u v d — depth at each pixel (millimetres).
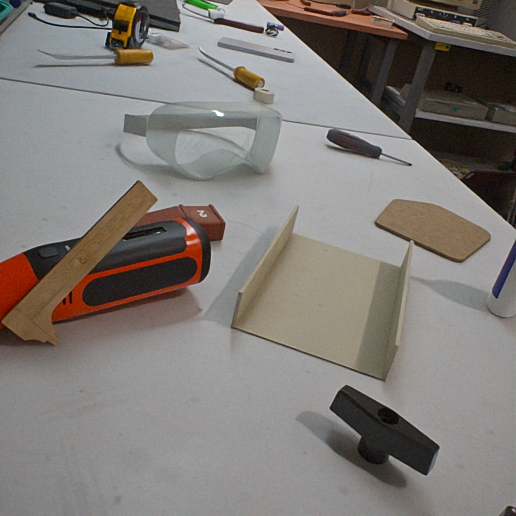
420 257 568
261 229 552
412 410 373
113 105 781
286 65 1244
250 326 414
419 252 577
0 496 266
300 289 470
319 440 335
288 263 503
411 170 797
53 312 362
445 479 328
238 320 415
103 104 777
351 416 329
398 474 325
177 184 602
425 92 2539
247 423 335
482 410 387
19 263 354
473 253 601
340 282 492
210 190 606
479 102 2652
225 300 438
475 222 677
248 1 2102
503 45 2357
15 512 261
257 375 372
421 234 606
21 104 714
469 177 1903
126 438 309
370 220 621
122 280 379
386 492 312
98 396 330
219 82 1003
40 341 359
